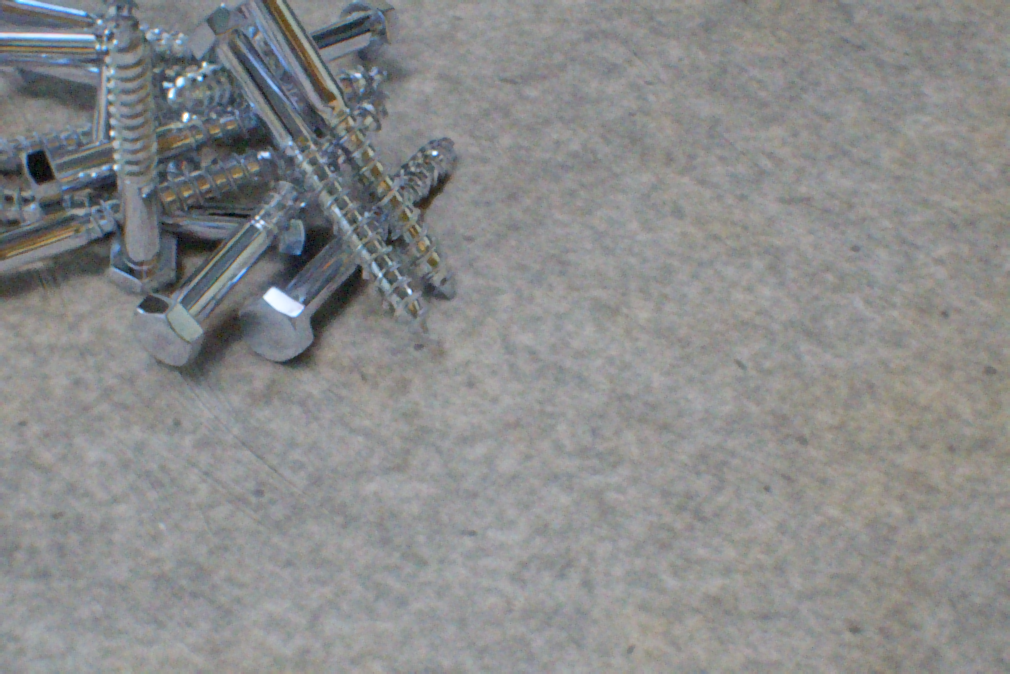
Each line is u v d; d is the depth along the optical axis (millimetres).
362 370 555
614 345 571
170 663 484
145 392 542
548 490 532
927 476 548
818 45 677
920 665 504
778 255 603
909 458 552
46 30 573
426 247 571
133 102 507
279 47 556
